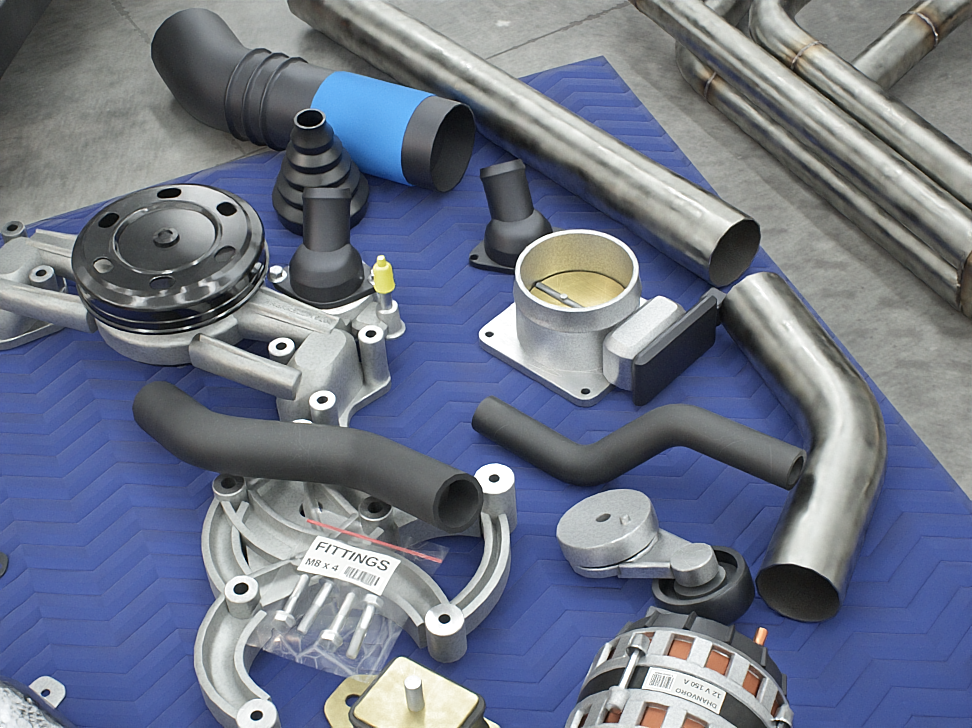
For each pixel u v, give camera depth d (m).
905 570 1.279
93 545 1.346
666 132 1.667
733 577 1.226
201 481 1.387
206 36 1.690
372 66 1.790
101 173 1.689
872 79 1.646
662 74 1.751
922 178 1.471
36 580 1.324
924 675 1.215
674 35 1.689
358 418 1.427
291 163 1.557
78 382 1.476
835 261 1.536
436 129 1.560
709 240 1.464
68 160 1.708
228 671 1.222
